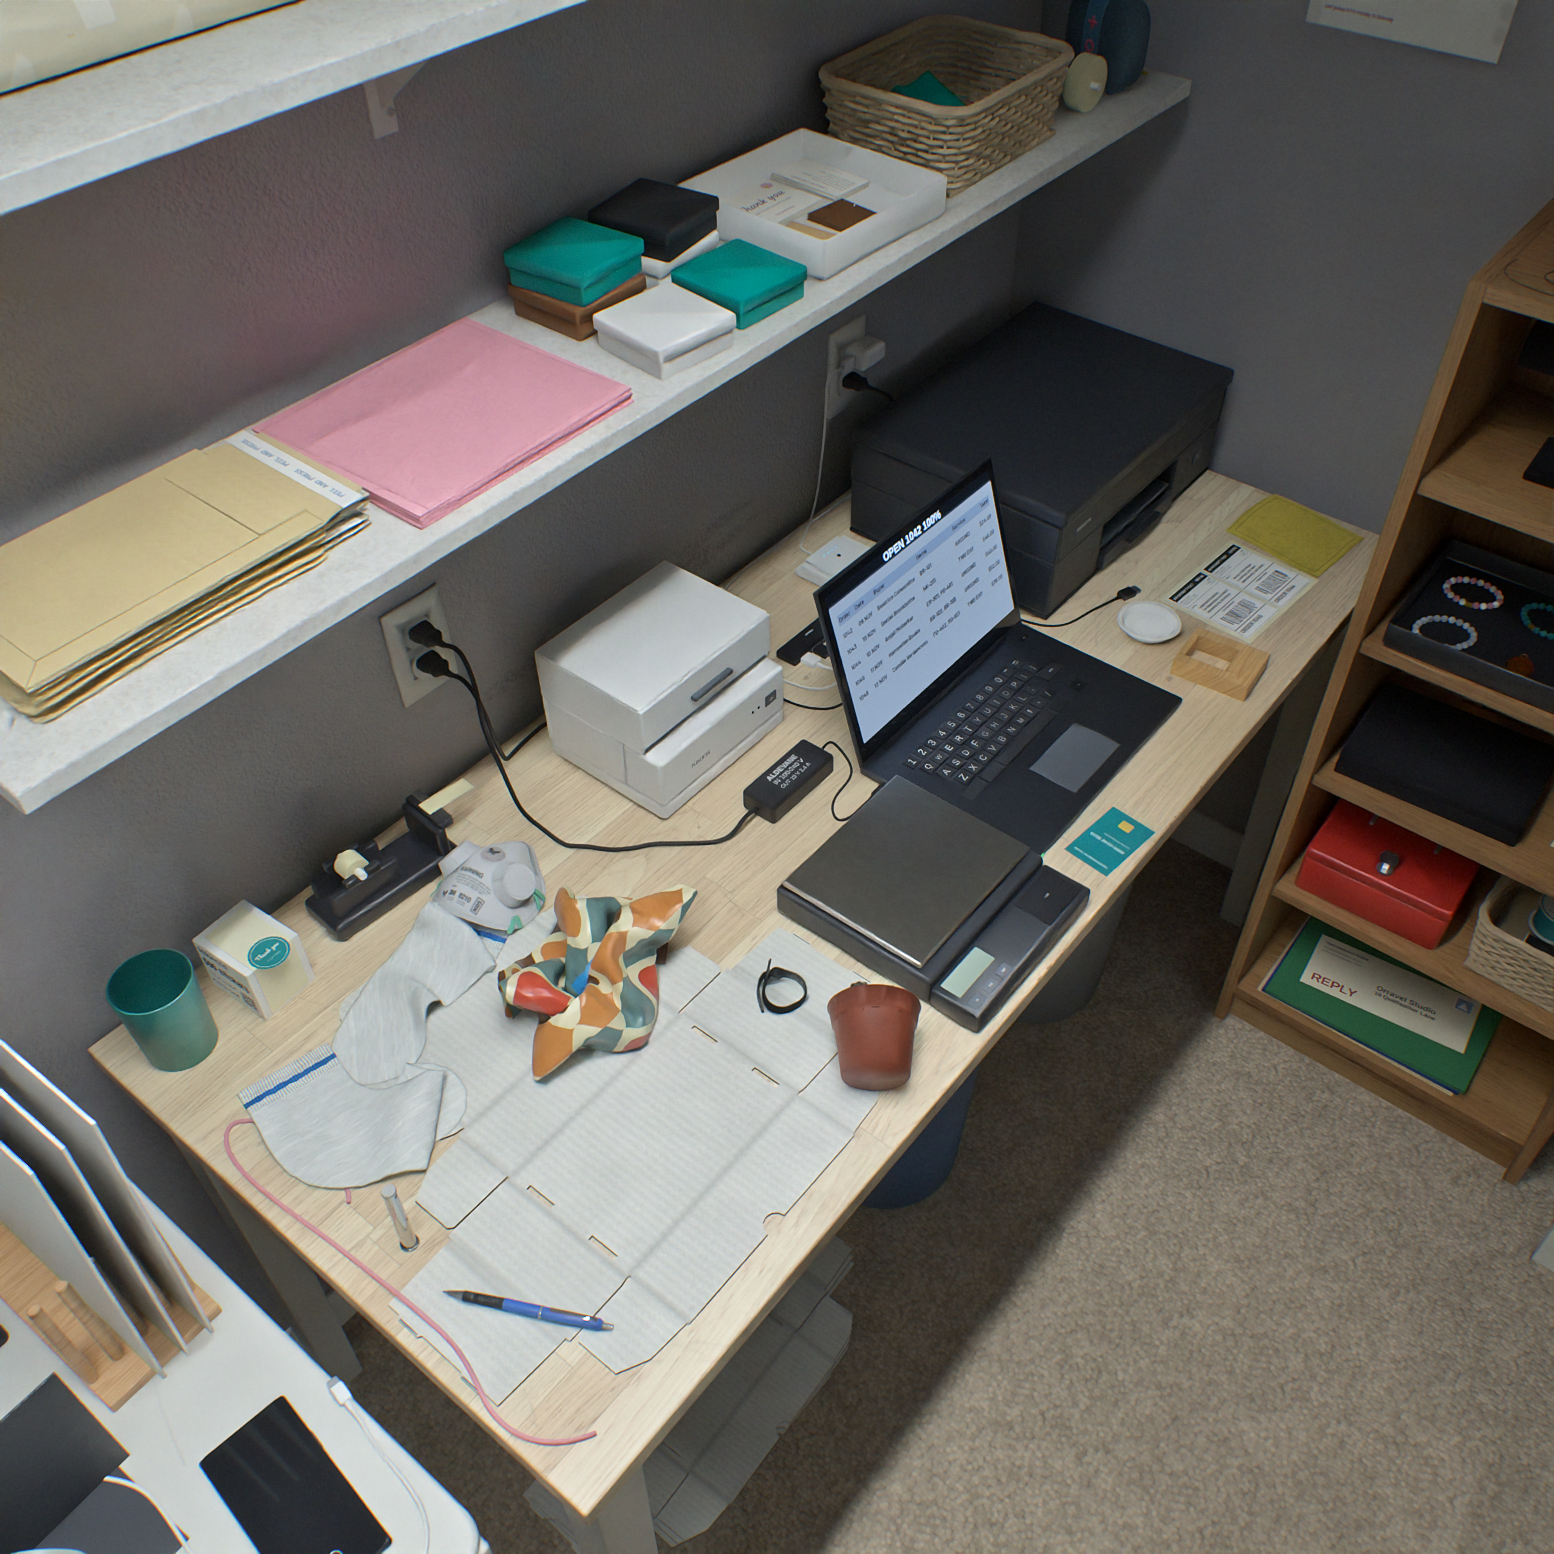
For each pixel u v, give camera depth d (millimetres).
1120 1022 2220
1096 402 1793
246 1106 1265
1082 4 1610
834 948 1389
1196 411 1803
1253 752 2271
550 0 913
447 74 1159
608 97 1304
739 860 1469
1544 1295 1911
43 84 788
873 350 1777
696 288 1270
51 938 1236
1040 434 1742
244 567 973
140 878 1284
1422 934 1914
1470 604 1714
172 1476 1049
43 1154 960
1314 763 1822
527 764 1568
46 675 893
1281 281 1804
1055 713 1606
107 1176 989
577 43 1248
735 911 1422
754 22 1409
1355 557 1827
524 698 1603
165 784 1258
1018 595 1740
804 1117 1255
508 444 1115
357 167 1132
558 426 1134
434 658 1429
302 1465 1047
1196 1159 2054
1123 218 1892
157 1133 1451
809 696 1645
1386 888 1906
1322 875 1961
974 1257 1951
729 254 1303
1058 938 1390
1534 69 1500
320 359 1186
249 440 1085
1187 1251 1956
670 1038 1313
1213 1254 1953
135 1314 1092
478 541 1432
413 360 1206
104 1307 1057
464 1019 1328
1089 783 1529
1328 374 1835
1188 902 2389
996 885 1390
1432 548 1785
